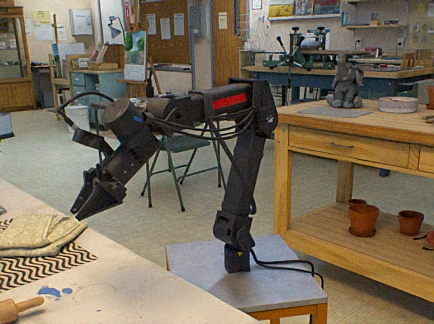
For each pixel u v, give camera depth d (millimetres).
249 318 865
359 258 2207
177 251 1266
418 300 2306
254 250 1262
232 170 1104
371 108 2385
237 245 1105
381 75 4013
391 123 1984
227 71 9049
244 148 1084
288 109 2407
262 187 4056
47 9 8919
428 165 1867
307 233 2466
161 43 7019
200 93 953
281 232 2538
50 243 1130
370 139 2027
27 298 947
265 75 5019
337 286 2448
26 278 1025
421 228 2499
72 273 1044
